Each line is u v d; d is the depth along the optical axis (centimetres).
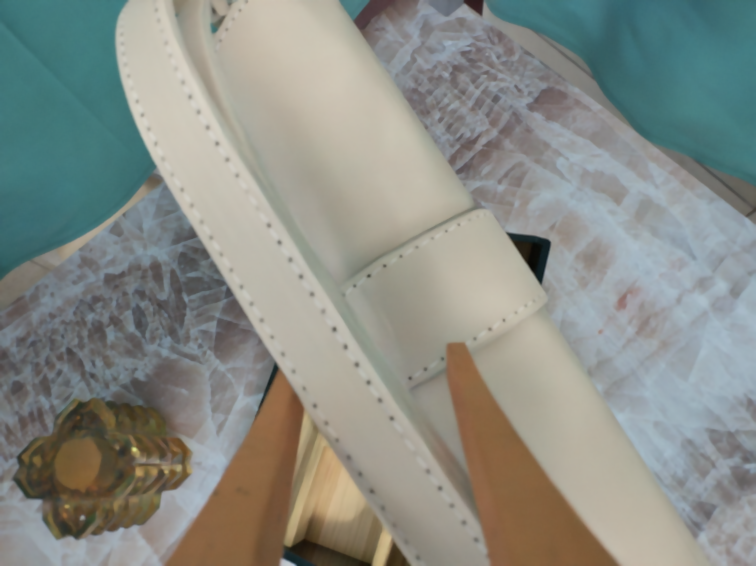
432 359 12.5
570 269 46.9
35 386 48.6
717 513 39.5
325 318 8.6
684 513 39.8
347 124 14.1
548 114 52.1
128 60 10.1
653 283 45.7
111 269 51.7
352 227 13.5
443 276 12.9
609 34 47.7
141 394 47.3
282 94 14.2
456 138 52.3
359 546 40.1
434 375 12.6
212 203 9.1
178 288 50.2
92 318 50.2
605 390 43.3
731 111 42.2
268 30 14.6
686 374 43.0
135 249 52.1
